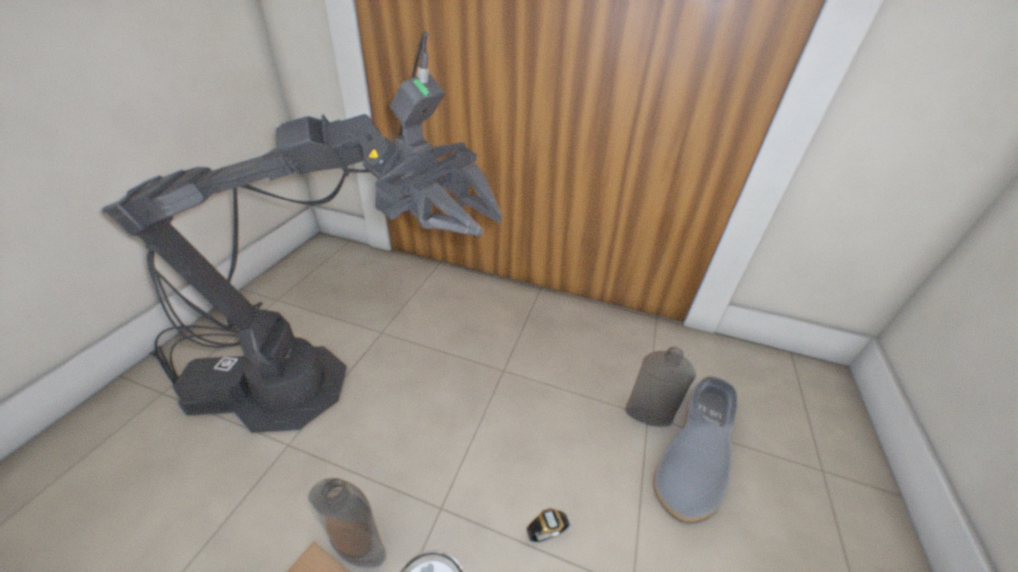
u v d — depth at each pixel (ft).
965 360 2.232
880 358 2.814
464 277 3.802
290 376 2.526
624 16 2.370
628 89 2.573
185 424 2.546
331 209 4.107
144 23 2.499
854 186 2.492
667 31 2.341
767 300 3.091
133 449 2.411
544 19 2.515
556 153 2.963
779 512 2.270
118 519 2.121
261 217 3.630
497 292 3.651
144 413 2.595
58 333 2.467
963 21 1.970
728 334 3.326
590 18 2.431
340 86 3.299
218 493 2.236
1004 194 2.257
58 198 2.319
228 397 2.594
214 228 3.238
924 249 2.556
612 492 2.318
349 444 2.482
